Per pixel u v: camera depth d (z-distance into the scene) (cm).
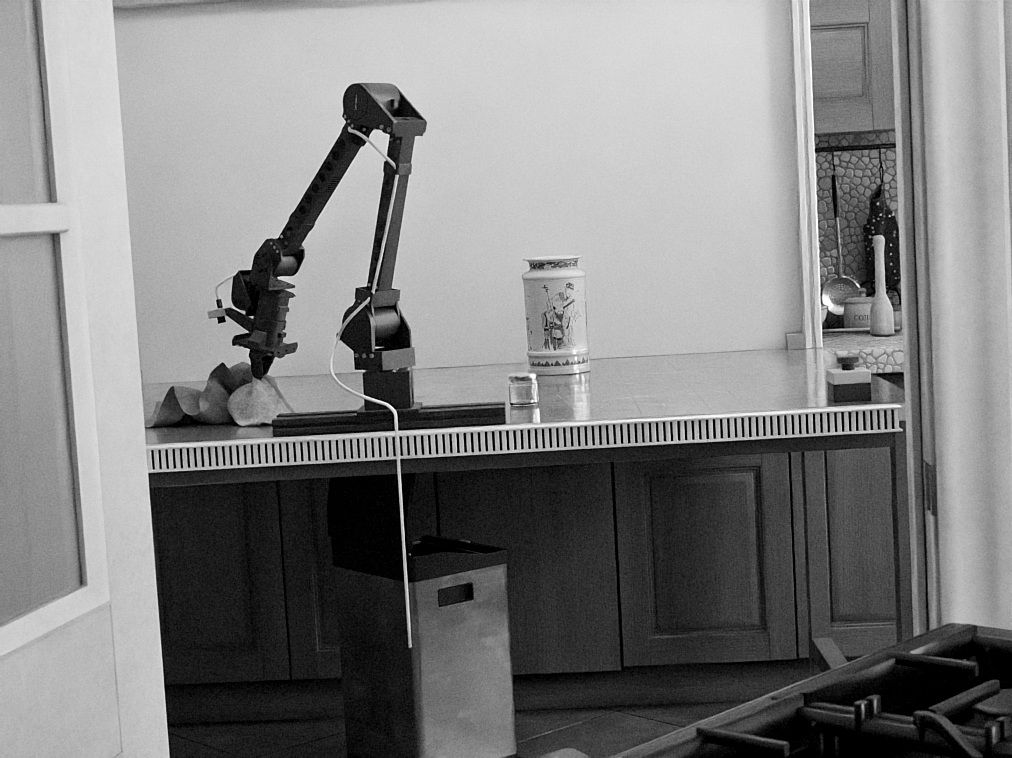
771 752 133.7
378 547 424.9
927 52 185.1
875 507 467.2
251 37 442.1
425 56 442.2
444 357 449.3
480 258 446.9
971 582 190.5
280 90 443.2
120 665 184.3
